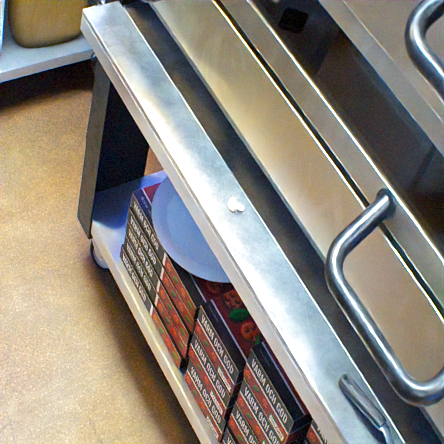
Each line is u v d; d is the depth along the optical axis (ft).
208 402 6.689
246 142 5.472
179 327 6.858
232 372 6.247
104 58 6.151
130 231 7.283
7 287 7.851
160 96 5.928
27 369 7.387
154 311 7.166
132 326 7.998
